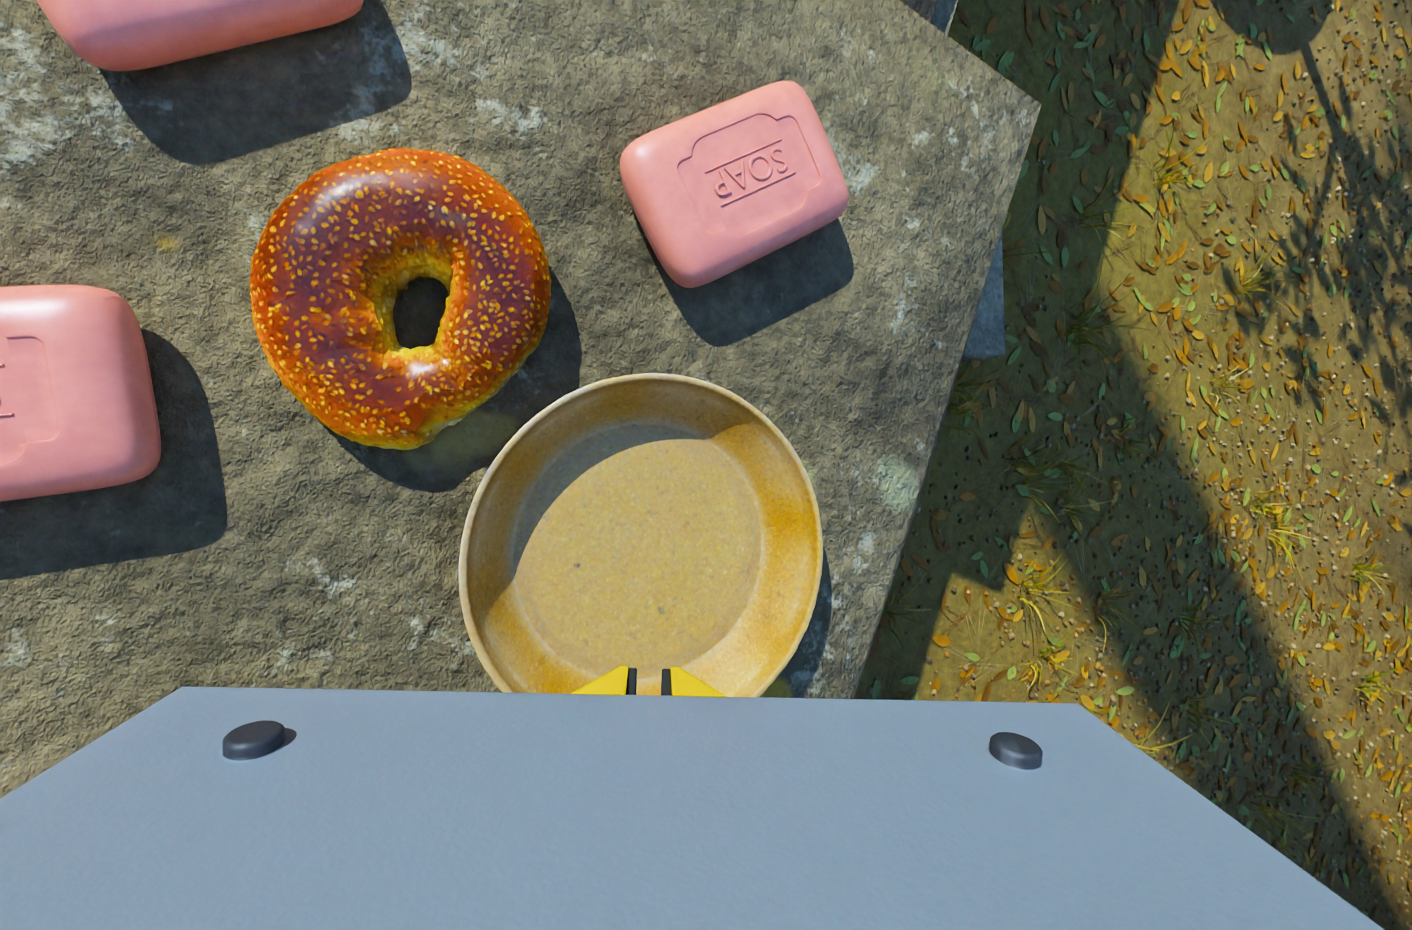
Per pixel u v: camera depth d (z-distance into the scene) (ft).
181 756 0.239
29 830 0.198
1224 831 0.226
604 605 0.878
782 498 0.932
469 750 0.253
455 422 0.798
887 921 0.179
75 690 0.699
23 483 0.620
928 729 0.288
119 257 0.706
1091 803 0.239
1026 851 0.211
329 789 0.225
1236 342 4.855
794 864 0.200
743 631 0.937
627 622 0.889
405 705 0.285
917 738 0.279
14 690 0.682
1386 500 5.551
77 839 0.195
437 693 0.298
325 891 0.180
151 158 0.714
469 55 0.822
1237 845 0.219
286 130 0.757
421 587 0.813
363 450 0.789
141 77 0.710
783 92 0.878
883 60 1.030
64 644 0.695
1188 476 4.701
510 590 0.830
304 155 0.763
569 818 0.216
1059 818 0.229
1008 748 0.263
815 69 0.989
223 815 0.209
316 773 0.233
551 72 0.856
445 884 0.185
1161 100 4.567
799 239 0.985
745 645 0.927
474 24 0.823
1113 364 4.192
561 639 0.859
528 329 0.775
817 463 0.999
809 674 1.001
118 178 0.705
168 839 0.197
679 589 0.914
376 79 0.787
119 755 0.238
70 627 0.696
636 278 0.900
